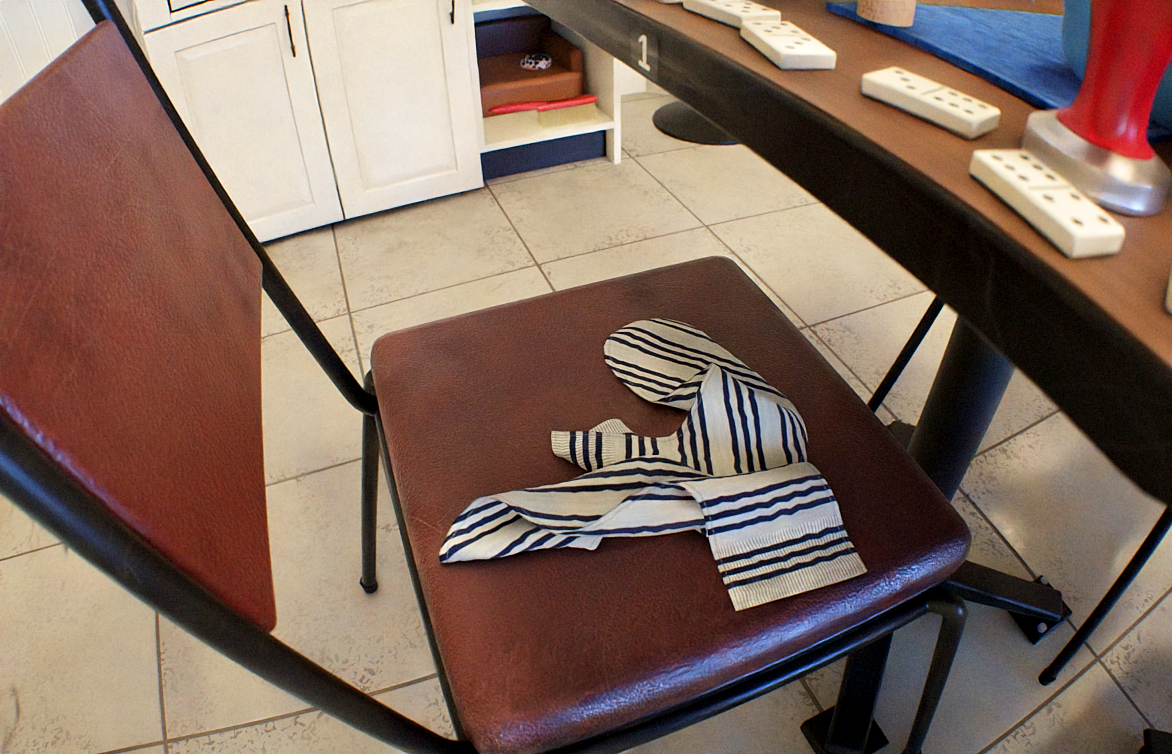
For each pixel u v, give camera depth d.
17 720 0.702
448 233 1.595
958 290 0.185
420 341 0.583
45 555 0.913
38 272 0.197
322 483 1.053
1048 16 0.403
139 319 0.266
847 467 0.474
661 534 0.429
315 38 1.322
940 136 0.212
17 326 0.176
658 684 0.369
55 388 0.187
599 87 1.786
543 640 0.384
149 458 0.232
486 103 1.765
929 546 0.423
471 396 0.533
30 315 0.185
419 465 0.483
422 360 0.565
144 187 0.316
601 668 0.371
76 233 0.233
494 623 0.392
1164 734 0.639
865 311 1.357
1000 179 0.177
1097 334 0.141
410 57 1.438
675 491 0.442
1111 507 0.963
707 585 0.409
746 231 1.582
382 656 0.838
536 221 1.624
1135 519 0.939
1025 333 0.165
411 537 0.454
